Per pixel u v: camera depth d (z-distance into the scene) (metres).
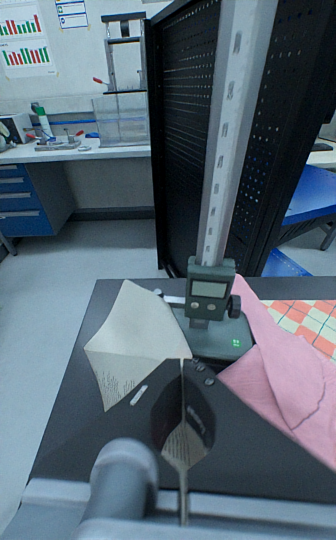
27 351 1.313
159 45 0.911
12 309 1.571
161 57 0.934
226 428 0.072
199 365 0.119
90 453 0.064
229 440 0.067
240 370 0.265
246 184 0.646
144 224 2.380
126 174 2.135
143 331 0.273
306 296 0.390
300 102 0.366
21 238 2.293
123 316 0.289
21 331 1.424
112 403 0.194
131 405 0.086
